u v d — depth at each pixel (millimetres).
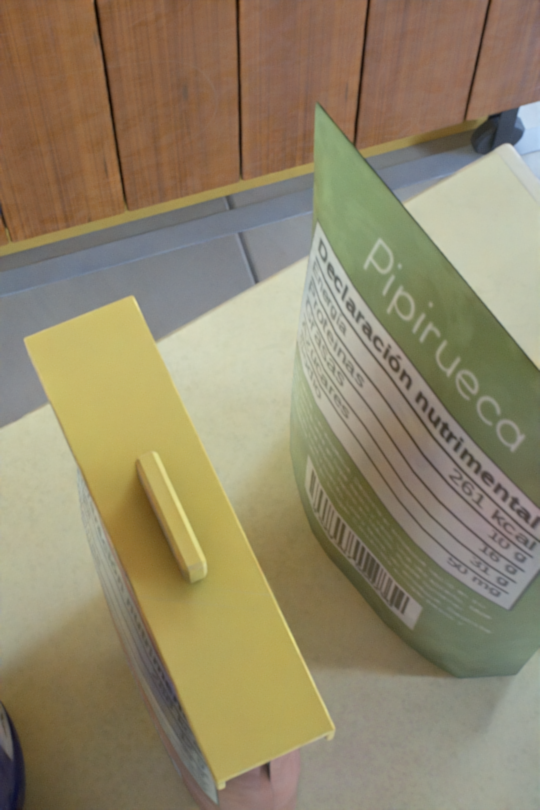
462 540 655
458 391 603
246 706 535
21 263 1888
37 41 1456
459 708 788
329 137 610
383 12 1578
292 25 1552
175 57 1541
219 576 552
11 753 721
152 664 609
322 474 749
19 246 1884
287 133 1727
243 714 534
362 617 805
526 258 881
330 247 640
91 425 573
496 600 678
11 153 1604
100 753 780
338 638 801
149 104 1599
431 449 634
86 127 1602
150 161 1695
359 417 678
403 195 1923
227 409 847
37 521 824
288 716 534
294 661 541
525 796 773
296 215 1909
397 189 1926
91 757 779
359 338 645
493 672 785
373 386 653
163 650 542
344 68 1647
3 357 1843
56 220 1744
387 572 744
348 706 789
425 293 599
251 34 1545
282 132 1722
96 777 776
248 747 530
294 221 1909
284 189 1926
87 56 1498
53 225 1752
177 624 546
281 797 623
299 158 1782
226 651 542
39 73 1499
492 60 1719
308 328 693
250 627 545
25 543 819
